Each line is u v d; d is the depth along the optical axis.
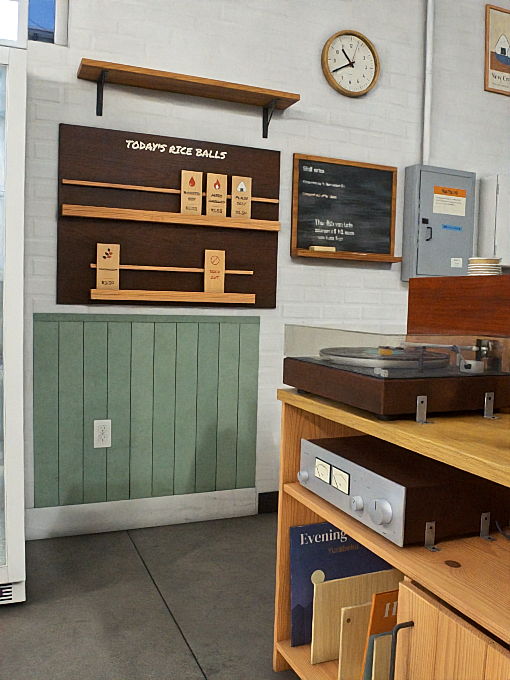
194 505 2.640
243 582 2.084
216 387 2.642
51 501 2.403
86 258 2.378
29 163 2.281
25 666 1.550
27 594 1.939
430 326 1.641
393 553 1.114
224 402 2.661
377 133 2.868
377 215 2.892
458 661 0.901
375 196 2.880
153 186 2.459
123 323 2.464
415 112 2.944
